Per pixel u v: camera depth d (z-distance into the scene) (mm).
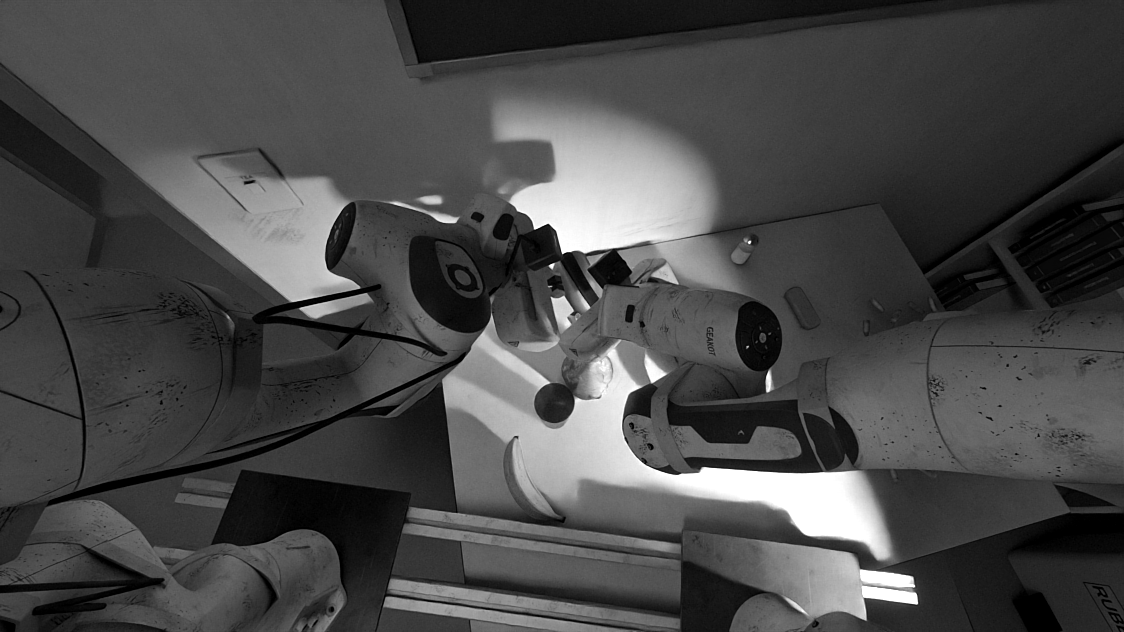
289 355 1669
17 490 188
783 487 840
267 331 1704
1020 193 1283
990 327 290
